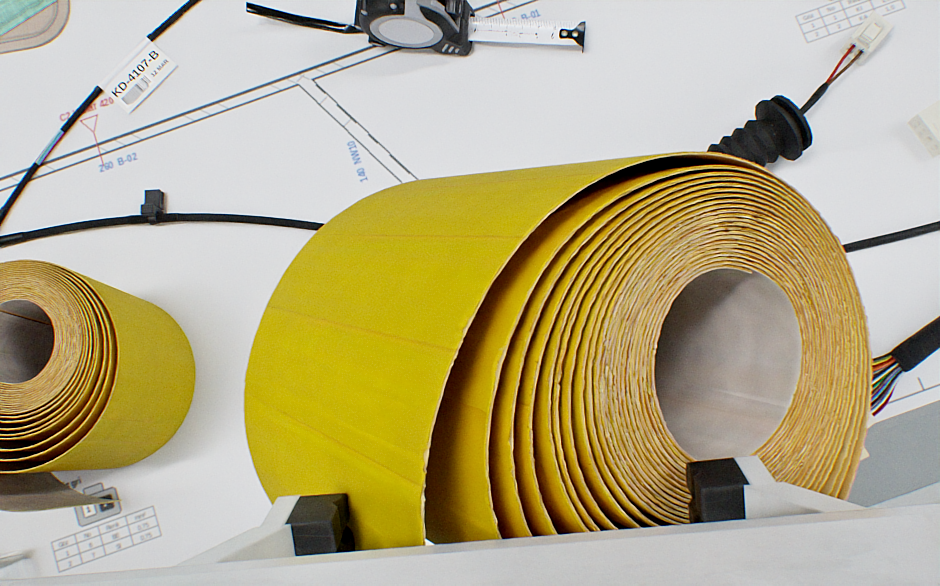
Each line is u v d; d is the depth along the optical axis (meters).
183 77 0.624
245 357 0.590
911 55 0.599
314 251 0.264
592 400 0.189
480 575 0.139
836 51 0.602
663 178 0.202
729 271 0.210
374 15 0.567
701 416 0.232
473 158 0.603
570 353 0.185
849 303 0.222
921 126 0.580
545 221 0.195
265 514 0.573
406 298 0.198
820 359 0.219
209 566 0.153
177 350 0.564
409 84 0.614
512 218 0.188
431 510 0.206
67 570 0.574
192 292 0.599
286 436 0.236
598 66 0.609
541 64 0.611
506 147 0.603
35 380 0.477
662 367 0.254
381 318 0.203
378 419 0.189
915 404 0.563
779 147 0.564
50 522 0.580
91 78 0.627
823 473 0.221
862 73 0.599
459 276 0.185
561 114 0.605
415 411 0.176
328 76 0.618
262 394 0.254
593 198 0.193
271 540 0.182
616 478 0.193
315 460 0.218
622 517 0.195
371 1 0.566
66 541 0.577
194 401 0.587
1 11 0.634
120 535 0.576
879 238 0.575
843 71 0.582
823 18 0.606
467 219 0.204
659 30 0.611
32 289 0.486
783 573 0.130
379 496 0.186
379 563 0.146
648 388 0.194
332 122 0.613
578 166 0.206
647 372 0.194
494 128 0.606
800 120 0.556
